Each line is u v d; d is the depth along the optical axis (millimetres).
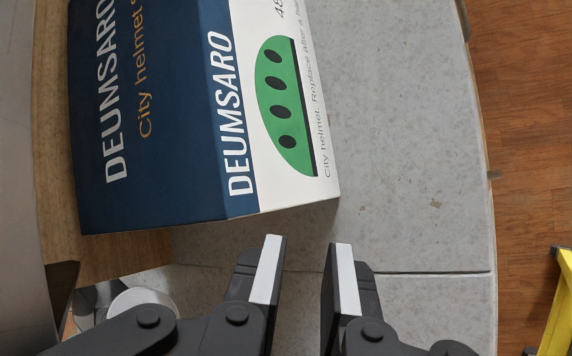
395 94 285
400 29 278
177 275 459
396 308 291
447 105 261
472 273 255
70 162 360
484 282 248
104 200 281
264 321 81
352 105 308
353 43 304
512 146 943
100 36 281
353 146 309
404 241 286
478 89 992
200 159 209
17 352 62
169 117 225
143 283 510
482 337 248
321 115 312
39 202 327
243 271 100
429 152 271
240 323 72
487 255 247
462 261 258
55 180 344
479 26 971
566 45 823
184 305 455
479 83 988
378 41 290
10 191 67
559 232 867
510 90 936
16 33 69
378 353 68
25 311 66
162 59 228
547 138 881
